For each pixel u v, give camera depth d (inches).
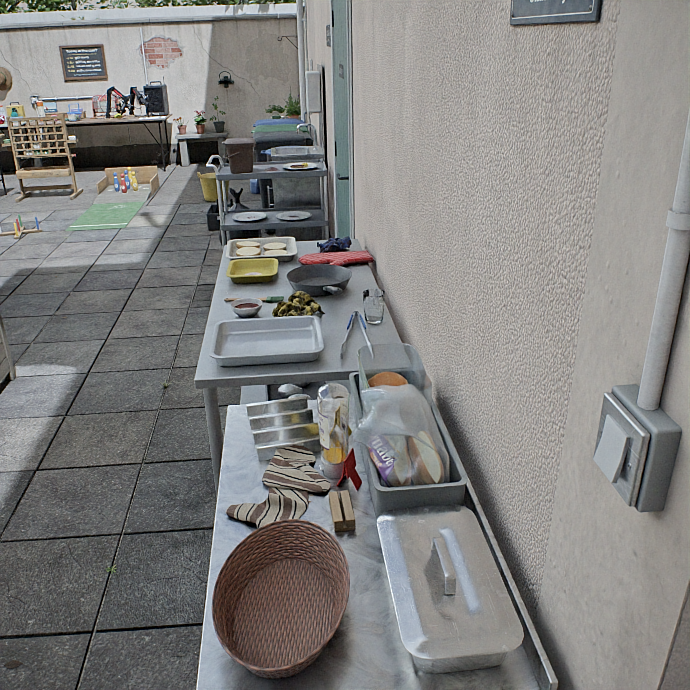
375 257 106.23
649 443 24.79
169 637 81.61
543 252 37.16
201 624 83.75
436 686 36.84
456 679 37.22
